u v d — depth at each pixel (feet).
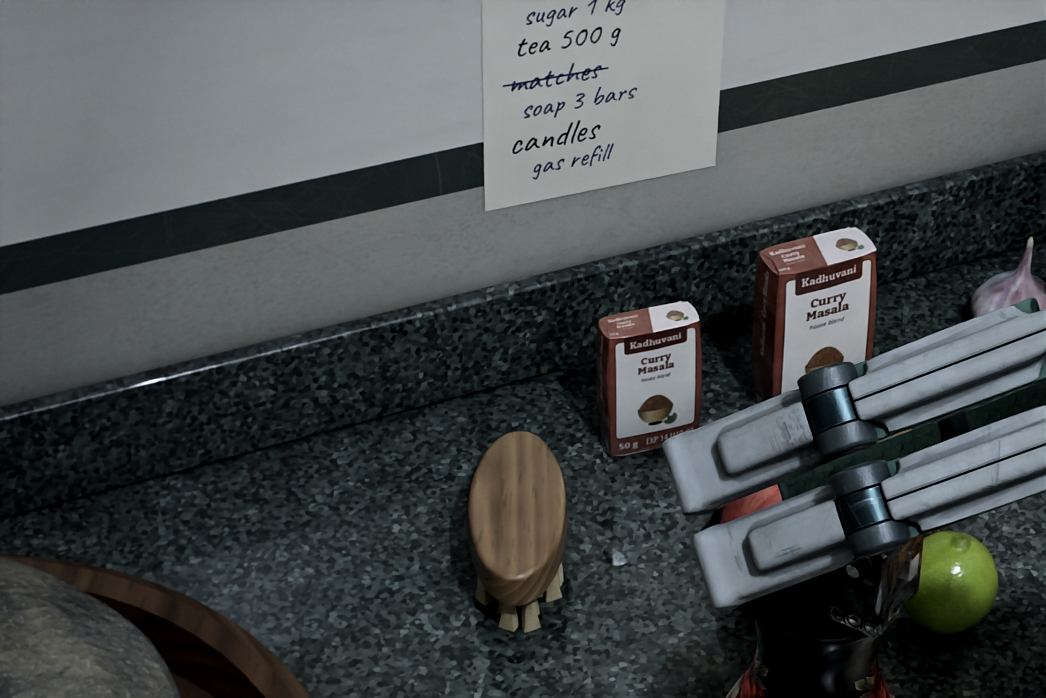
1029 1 4.428
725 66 4.155
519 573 3.652
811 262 4.045
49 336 3.795
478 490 3.814
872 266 4.109
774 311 4.060
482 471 3.856
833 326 4.146
